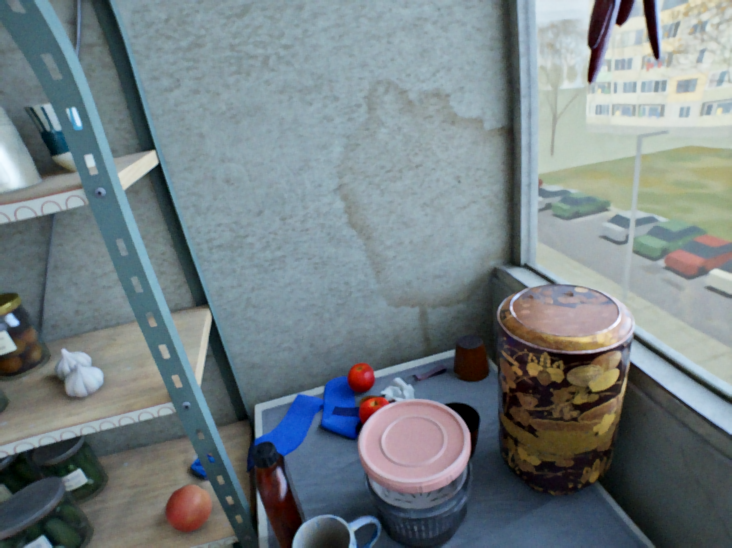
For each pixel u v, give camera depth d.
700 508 0.567
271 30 0.723
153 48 0.689
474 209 0.953
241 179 0.808
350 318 0.984
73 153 0.453
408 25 0.773
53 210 0.474
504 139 0.906
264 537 0.676
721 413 0.540
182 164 0.773
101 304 0.833
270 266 0.888
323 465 0.792
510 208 0.974
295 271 0.906
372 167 0.860
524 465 0.646
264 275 0.893
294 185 0.836
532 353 0.553
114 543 0.749
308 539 0.585
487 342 1.113
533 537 0.611
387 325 1.016
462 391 0.914
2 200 0.475
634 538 0.584
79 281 0.805
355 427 0.841
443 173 0.902
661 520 0.641
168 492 0.841
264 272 0.890
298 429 0.880
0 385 0.702
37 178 0.583
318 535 0.596
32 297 0.793
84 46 0.664
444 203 0.929
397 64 0.796
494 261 1.020
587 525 0.612
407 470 0.567
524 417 0.607
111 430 0.945
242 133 0.777
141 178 0.764
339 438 0.846
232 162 0.792
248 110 0.765
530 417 0.598
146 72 0.700
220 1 0.686
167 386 0.591
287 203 0.846
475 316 1.070
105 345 0.778
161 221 0.802
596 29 0.427
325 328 0.978
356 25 0.753
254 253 0.869
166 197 0.782
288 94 0.771
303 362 0.999
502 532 0.627
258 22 0.713
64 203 0.474
